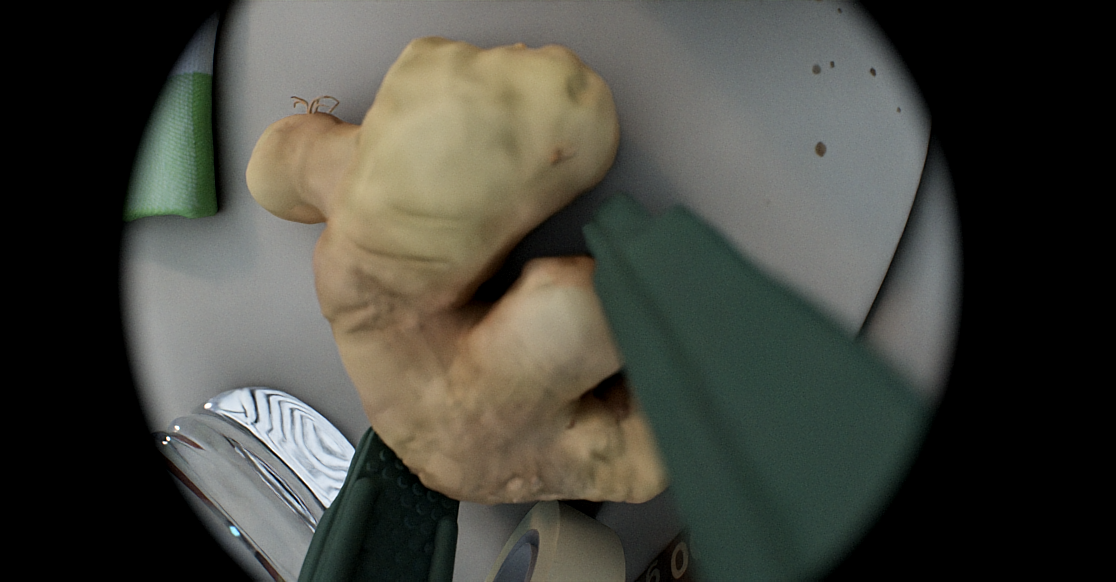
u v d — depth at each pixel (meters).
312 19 0.091
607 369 0.067
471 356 0.070
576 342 0.064
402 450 0.073
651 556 0.110
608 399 0.082
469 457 0.069
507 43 0.084
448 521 0.081
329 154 0.071
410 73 0.062
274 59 0.096
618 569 0.080
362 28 0.089
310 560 0.061
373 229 0.062
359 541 0.064
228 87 0.101
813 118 0.075
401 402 0.070
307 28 0.092
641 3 0.076
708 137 0.080
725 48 0.075
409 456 0.073
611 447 0.074
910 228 0.080
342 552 0.060
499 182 0.061
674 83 0.079
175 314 0.129
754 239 0.083
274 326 0.118
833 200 0.078
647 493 0.077
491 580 0.103
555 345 0.064
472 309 0.079
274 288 0.114
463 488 0.070
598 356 0.065
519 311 0.067
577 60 0.062
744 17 0.073
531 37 0.082
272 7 0.092
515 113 0.058
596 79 0.063
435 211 0.060
